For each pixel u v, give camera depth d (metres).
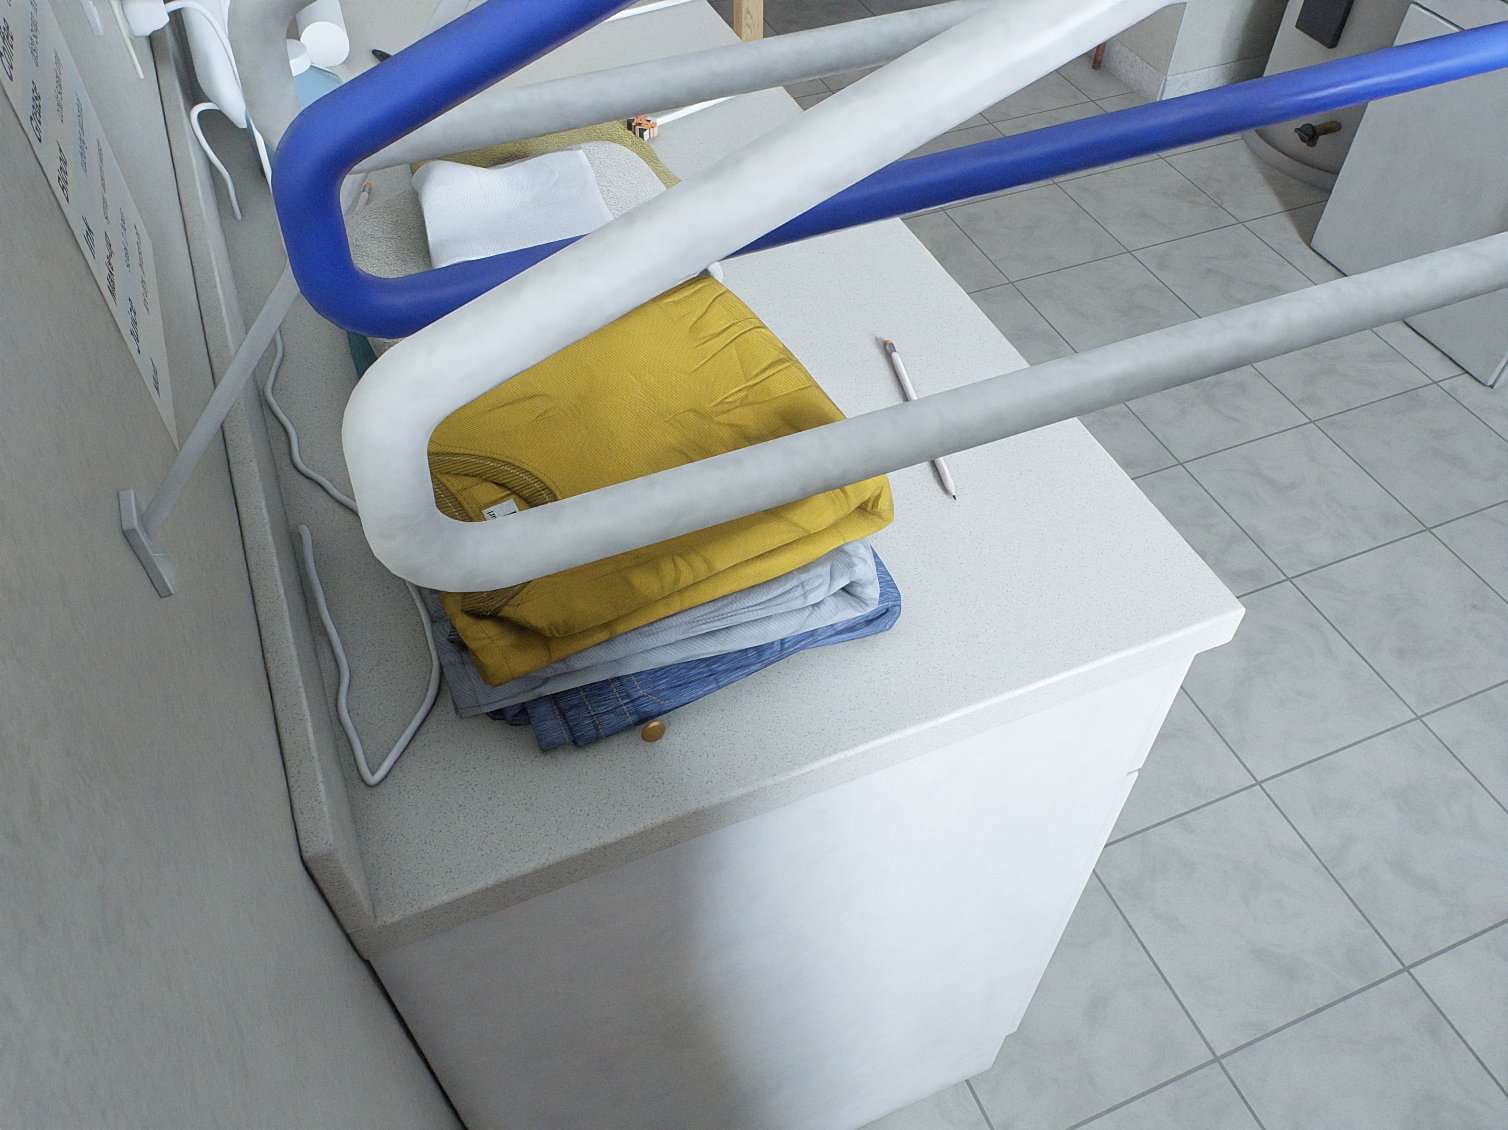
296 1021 0.478
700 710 0.766
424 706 0.760
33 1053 0.235
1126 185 2.842
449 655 0.727
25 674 0.295
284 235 0.189
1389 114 2.371
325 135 0.178
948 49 0.140
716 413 0.799
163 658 0.443
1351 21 2.608
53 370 0.413
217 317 0.888
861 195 0.228
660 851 0.740
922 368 0.992
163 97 1.105
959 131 3.004
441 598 0.704
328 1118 0.481
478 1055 0.858
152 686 0.415
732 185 0.139
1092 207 2.779
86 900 0.289
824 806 0.792
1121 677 0.821
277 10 0.216
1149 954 1.592
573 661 0.695
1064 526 0.874
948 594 0.831
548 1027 0.872
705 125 1.252
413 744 0.748
